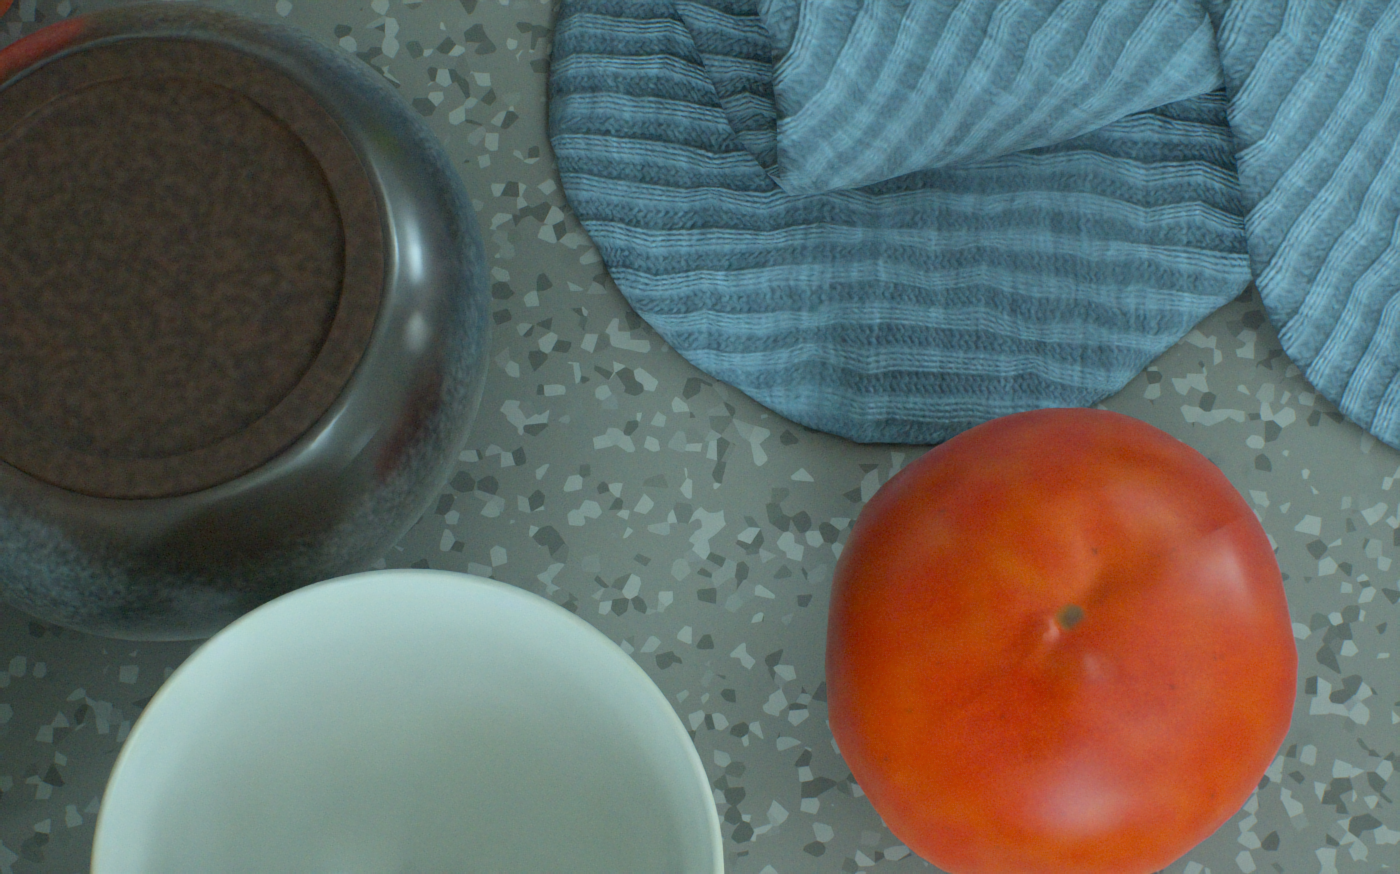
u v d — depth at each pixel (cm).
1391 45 53.0
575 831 48.9
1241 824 51.8
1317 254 52.9
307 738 48.3
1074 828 47.6
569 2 54.7
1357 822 51.8
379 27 54.9
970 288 53.1
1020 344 53.0
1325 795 51.9
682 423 53.4
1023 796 47.4
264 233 48.4
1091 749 47.2
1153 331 53.1
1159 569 47.6
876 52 51.6
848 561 48.8
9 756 52.2
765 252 53.2
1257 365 53.5
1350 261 53.0
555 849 49.2
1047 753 47.2
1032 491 47.9
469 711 48.5
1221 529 48.1
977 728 47.3
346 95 49.1
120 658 52.5
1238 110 52.5
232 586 48.2
